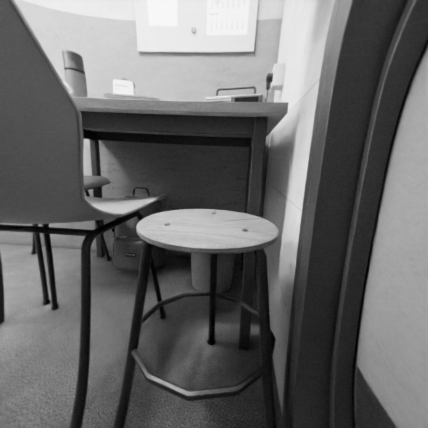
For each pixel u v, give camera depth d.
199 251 0.395
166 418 0.595
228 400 0.637
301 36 0.673
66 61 1.070
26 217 0.471
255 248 0.422
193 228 0.490
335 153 0.369
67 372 0.710
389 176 0.347
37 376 0.709
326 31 0.451
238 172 1.355
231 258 1.112
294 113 0.671
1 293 0.891
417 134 0.306
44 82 0.378
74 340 0.817
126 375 0.533
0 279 0.880
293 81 0.728
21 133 0.395
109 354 0.762
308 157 0.488
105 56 1.325
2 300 0.898
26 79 0.376
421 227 0.286
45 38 1.348
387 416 0.354
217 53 1.254
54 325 0.886
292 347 0.483
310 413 0.460
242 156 1.336
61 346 0.795
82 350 0.489
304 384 0.451
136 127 0.702
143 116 0.694
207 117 0.673
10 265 1.336
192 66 1.280
